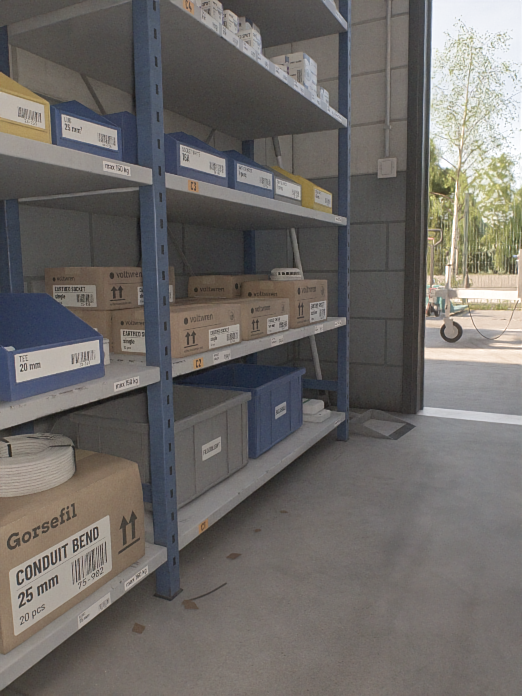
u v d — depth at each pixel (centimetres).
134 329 124.8
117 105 160.8
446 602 114.7
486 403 282.1
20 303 106.3
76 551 94.6
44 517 88.2
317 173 270.2
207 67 143.7
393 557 133.1
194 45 129.4
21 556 84.5
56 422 145.8
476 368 379.9
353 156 261.4
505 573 125.2
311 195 182.1
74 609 94.1
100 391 95.4
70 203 131.6
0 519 83.7
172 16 114.3
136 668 96.7
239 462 158.1
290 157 272.3
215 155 128.0
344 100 206.5
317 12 187.2
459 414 260.3
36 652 85.1
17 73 129.8
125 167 98.2
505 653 99.0
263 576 125.7
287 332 167.1
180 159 116.0
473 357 426.4
